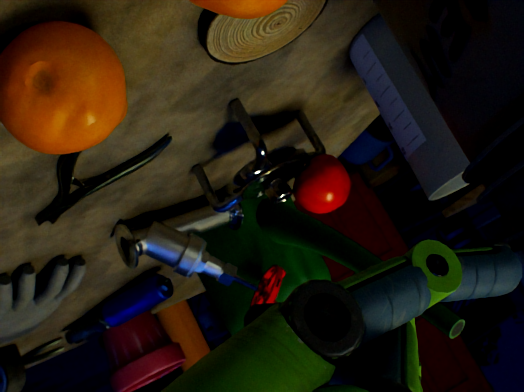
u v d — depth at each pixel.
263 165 0.532
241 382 0.131
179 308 1.426
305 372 0.138
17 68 0.293
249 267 0.749
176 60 0.419
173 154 0.566
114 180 0.528
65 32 0.299
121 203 0.612
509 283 0.184
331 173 0.558
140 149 0.520
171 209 0.710
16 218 0.521
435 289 0.169
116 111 0.314
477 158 0.298
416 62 0.339
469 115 0.304
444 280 0.172
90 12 0.330
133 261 0.652
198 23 0.392
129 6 0.342
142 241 0.654
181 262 0.662
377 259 0.615
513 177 0.290
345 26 0.502
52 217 0.532
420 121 0.492
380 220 4.186
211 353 0.142
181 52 0.413
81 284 0.807
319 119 0.682
